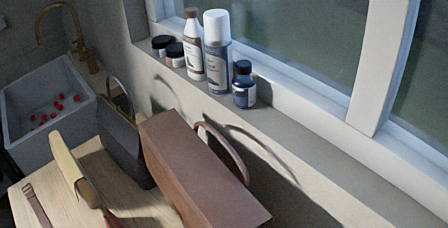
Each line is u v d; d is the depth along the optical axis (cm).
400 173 38.5
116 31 90.2
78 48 126.0
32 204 73.4
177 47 69.2
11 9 147.9
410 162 36.7
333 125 46.3
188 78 66.6
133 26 81.2
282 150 49.8
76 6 125.9
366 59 35.6
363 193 40.5
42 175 83.0
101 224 70.0
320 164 45.7
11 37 158.1
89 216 71.8
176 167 51.5
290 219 58.8
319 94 50.0
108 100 78.4
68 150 73.6
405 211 36.7
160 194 77.6
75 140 108.1
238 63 52.2
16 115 131.1
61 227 68.5
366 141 41.9
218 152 70.8
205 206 45.1
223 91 59.8
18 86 127.7
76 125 105.4
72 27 157.9
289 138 50.6
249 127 54.7
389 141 40.3
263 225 43.6
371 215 38.6
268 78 54.4
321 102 48.3
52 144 75.8
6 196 174.6
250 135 55.7
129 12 77.8
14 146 88.6
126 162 76.4
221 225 42.4
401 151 38.5
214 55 54.4
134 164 73.6
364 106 39.5
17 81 126.1
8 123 102.1
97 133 114.4
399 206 37.6
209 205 45.2
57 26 181.0
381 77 34.9
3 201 170.7
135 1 77.2
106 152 90.4
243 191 47.0
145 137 59.4
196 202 45.8
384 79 34.6
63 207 73.8
